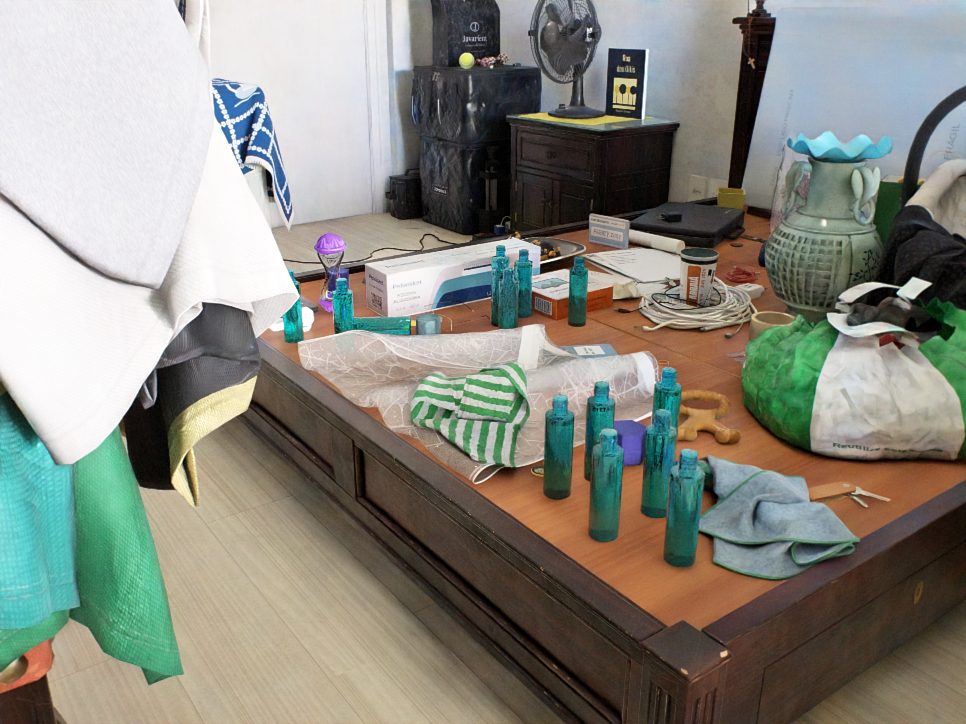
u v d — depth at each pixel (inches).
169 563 66.50
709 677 37.85
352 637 58.62
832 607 43.77
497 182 159.69
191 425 20.48
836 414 53.87
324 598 62.48
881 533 46.24
